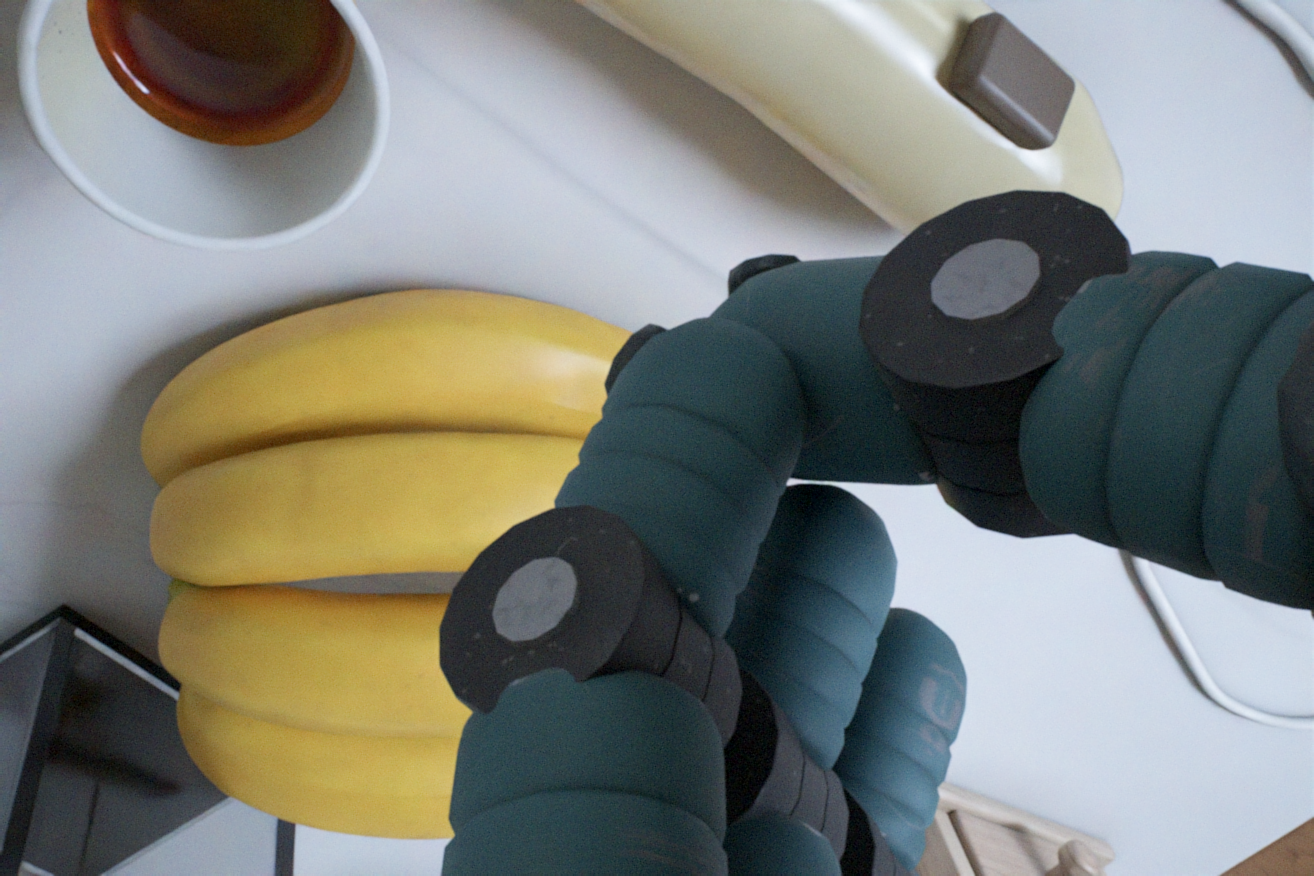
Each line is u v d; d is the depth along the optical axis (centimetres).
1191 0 31.9
